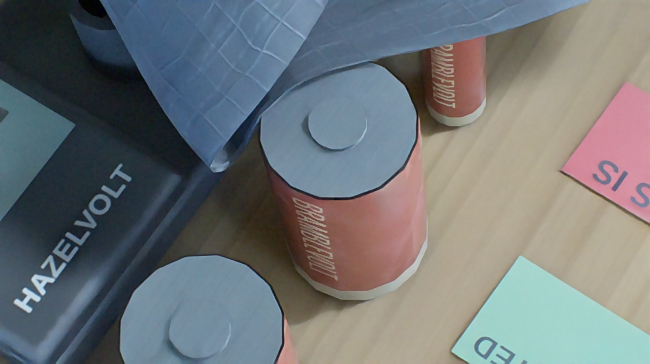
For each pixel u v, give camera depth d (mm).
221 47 352
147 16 357
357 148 355
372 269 387
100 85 417
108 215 391
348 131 355
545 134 417
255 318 342
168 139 409
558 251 404
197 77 354
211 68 353
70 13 396
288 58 351
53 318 382
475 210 410
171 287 346
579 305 398
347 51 364
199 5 351
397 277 397
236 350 339
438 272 405
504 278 402
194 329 341
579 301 398
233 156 364
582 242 405
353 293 399
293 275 407
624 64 422
